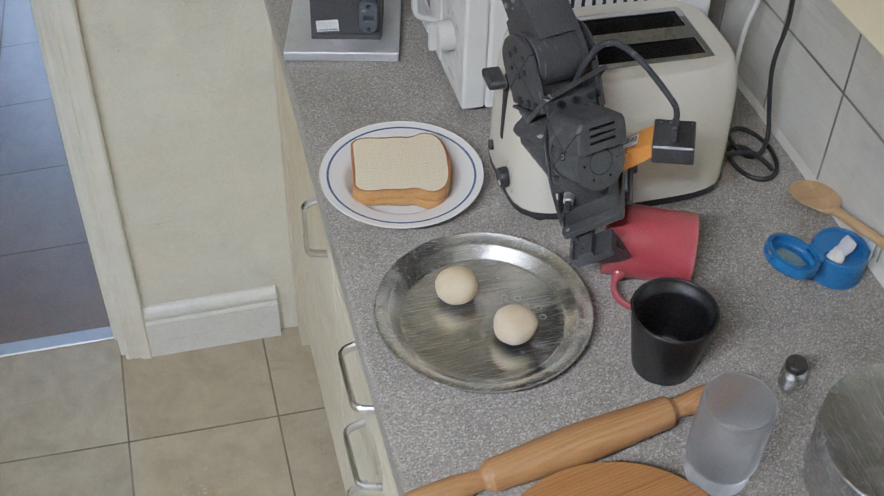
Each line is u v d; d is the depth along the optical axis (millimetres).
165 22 1822
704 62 1218
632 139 1122
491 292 1224
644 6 1298
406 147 1343
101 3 1766
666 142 1090
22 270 2506
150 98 1917
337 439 1906
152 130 1964
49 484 2096
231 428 2207
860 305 1221
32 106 2948
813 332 1191
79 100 1863
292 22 1575
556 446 1035
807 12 1317
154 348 2318
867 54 1209
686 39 1254
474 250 1259
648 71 1054
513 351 1164
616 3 1301
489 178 1362
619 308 1212
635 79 1193
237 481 2117
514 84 1109
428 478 1051
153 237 2134
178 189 2070
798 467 1064
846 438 998
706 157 1295
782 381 1125
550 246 1279
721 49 1238
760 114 1467
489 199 1334
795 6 1341
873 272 1258
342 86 1491
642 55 1255
